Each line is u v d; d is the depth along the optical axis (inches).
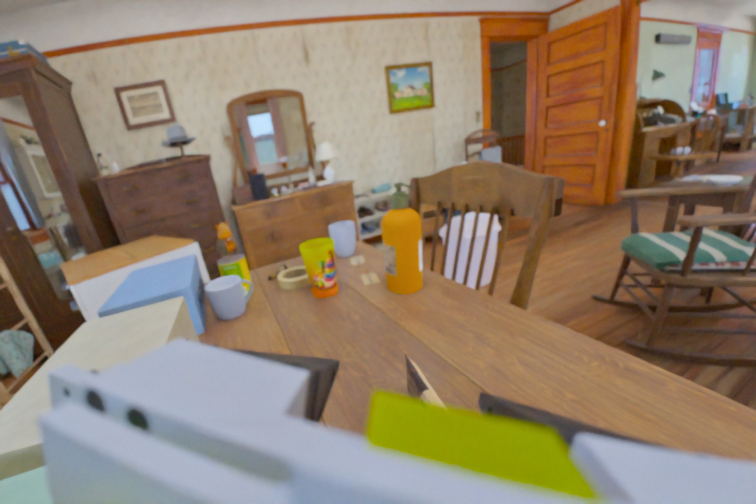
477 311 20.25
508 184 23.21
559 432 2.57
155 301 22.94
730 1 151.73
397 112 118.21
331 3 100.28
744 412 9.58
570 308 64.12
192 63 93.59
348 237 35.42
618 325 55.53
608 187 125.36
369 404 14.59
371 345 19.08
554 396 12.71
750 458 8.14
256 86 101.34
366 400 14.87
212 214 91.40
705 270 39.74
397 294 24.94
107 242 86.46
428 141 127.36
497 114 251.26
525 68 221.71
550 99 132.44
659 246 45.10
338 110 112.15
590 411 11.61
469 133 132.38
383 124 119.09
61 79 78.37
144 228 86.64
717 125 104.78
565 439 2.47
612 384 12.52
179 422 2.03
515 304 22.61
